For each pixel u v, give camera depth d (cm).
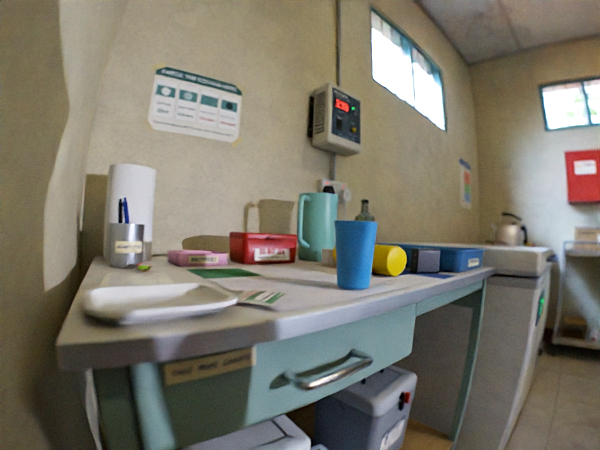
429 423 93.5
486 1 156.0
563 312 178.9
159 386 19.9
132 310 19.1
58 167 28.8
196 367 22.1
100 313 17.5
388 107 142.4
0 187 11.9
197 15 74.7
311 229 82.7
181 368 21.2
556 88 184.5
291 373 27.8
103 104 60.7
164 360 18.5
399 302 38.4
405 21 160.8
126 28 61.2
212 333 21.0
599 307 153.9
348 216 122.2
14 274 14.9
